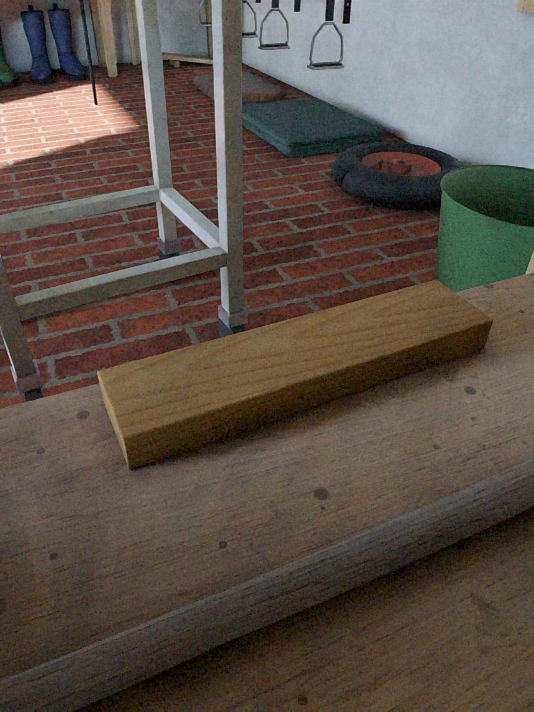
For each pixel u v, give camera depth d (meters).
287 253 1.245
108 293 0.757
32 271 1.167
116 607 0.347
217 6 0.624
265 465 0.443
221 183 0.762
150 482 0.427
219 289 1.118
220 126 0.711
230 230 0.798
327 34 2.210
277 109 2.036
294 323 0.535
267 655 0.325
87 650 0.300
